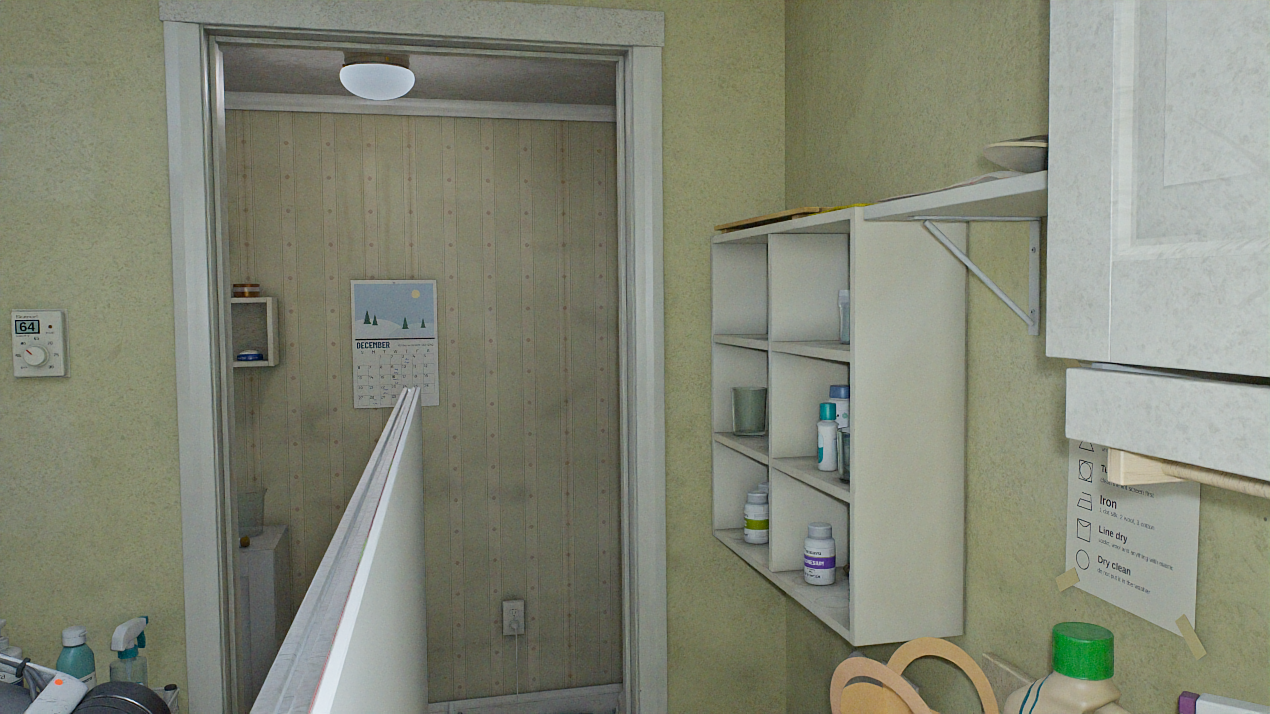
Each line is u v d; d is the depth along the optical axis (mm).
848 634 1416
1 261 1746
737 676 2123
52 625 1796
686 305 2052
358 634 424
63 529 1792
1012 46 1298
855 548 1389
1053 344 730
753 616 2124
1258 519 936
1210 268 586
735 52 2050
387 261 3272
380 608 556
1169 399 614
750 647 2126
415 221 3287
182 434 1816
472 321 3349
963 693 1451
